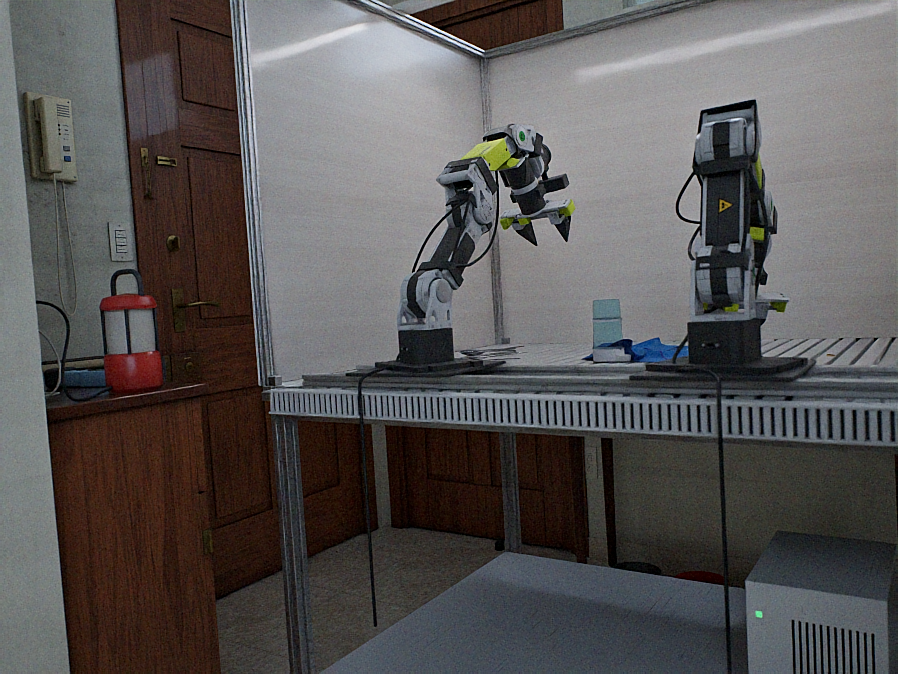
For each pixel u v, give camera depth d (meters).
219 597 2.544
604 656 1.530
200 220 2.511
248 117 1.391
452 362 1.282
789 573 1.235
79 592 1.158
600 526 2.710
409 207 1.839
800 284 1.742
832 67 1.671
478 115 2.122
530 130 1.512
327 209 1.594
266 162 1.452
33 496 1.052
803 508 2.330
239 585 2.616
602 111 1.967
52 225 2.088
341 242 1.629
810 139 1.707
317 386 1.369
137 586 1.240
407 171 1.835
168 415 1.295
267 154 1.454
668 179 1.888
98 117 2.207
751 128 1.076
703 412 0.949
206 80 2.541
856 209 1.668
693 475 2.510
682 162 1.866
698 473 2.500
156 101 2.374
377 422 1.293
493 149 1.430
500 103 2.128
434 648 1.609
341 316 1.624
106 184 2.225
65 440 1.144
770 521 2.387
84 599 1.164
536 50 2.055
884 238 1.643
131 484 1.234
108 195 2.229
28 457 1.047
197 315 2.504
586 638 1.613
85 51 2.178
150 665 1.258
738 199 1.063
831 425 0.873
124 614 1.220
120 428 1.220
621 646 1.568
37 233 2.054
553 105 2.041
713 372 0.939
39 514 1.058
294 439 1.439
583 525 2.402
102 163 2.215
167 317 2.394
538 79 2.059
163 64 2.398
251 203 1.409
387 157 1.770
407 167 1.835
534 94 2.069
